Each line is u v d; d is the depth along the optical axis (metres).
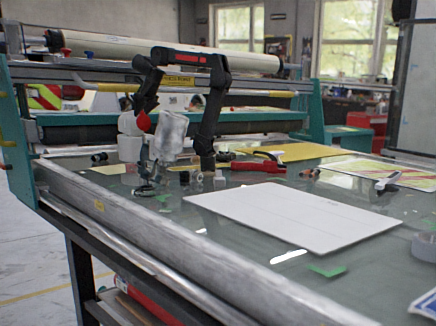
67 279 2.649
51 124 1.674
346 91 9.284
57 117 1.682
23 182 1.654
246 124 2.414
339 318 0.750
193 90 2.010
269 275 0.889
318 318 0.775
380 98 8.311
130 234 1.248
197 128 2.184
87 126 1.789
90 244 1.375
